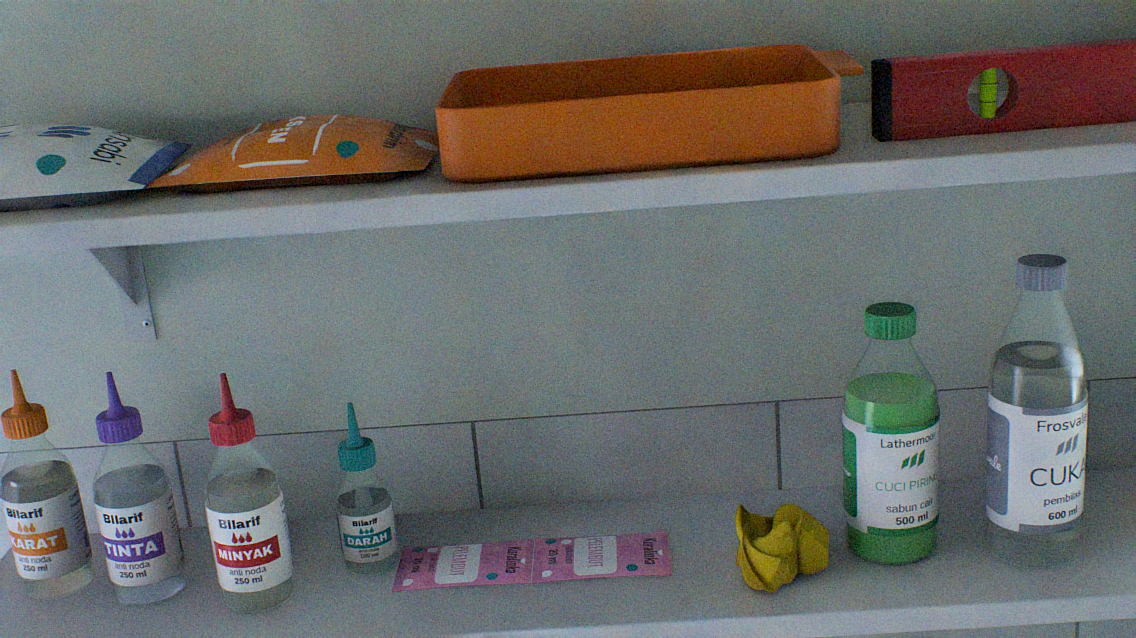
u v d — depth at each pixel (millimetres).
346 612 1042
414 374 1150
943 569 1030
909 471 1011
